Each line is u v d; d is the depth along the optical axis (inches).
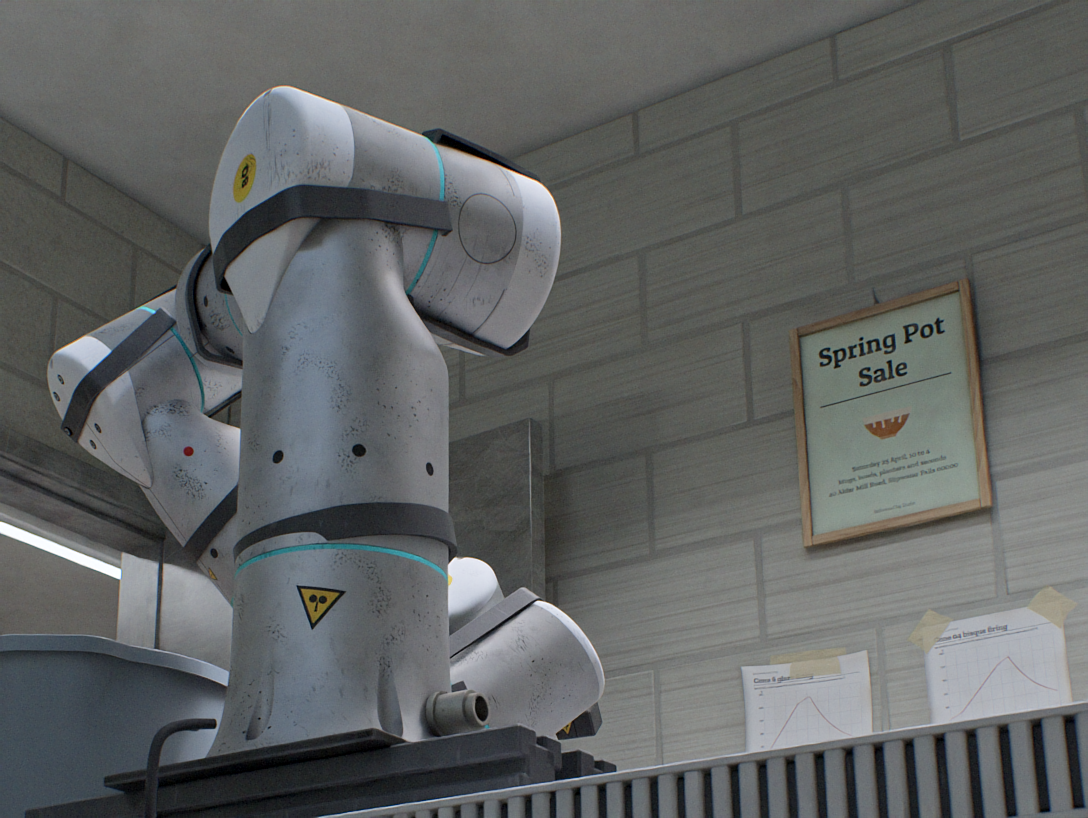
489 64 129.02
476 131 136.91
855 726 111.58
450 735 34.76
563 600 126.75
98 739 57.03
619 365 129.20
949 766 27.35
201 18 124.02
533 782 33.91
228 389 58.23
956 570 110.50
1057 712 26.61
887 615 112.35
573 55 128.06
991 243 114.89
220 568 56.04
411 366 40.94
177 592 139.00
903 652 111.11
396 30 125.32
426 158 43.06
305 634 38.35
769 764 29.01
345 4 122.64
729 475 121.56
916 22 122.26
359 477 39.49
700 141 130.22
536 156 138.88
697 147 130.24
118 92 132.07
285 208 40.87
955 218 116.78
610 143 135.00
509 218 44.01
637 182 132.56
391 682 38.26
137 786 38.73
